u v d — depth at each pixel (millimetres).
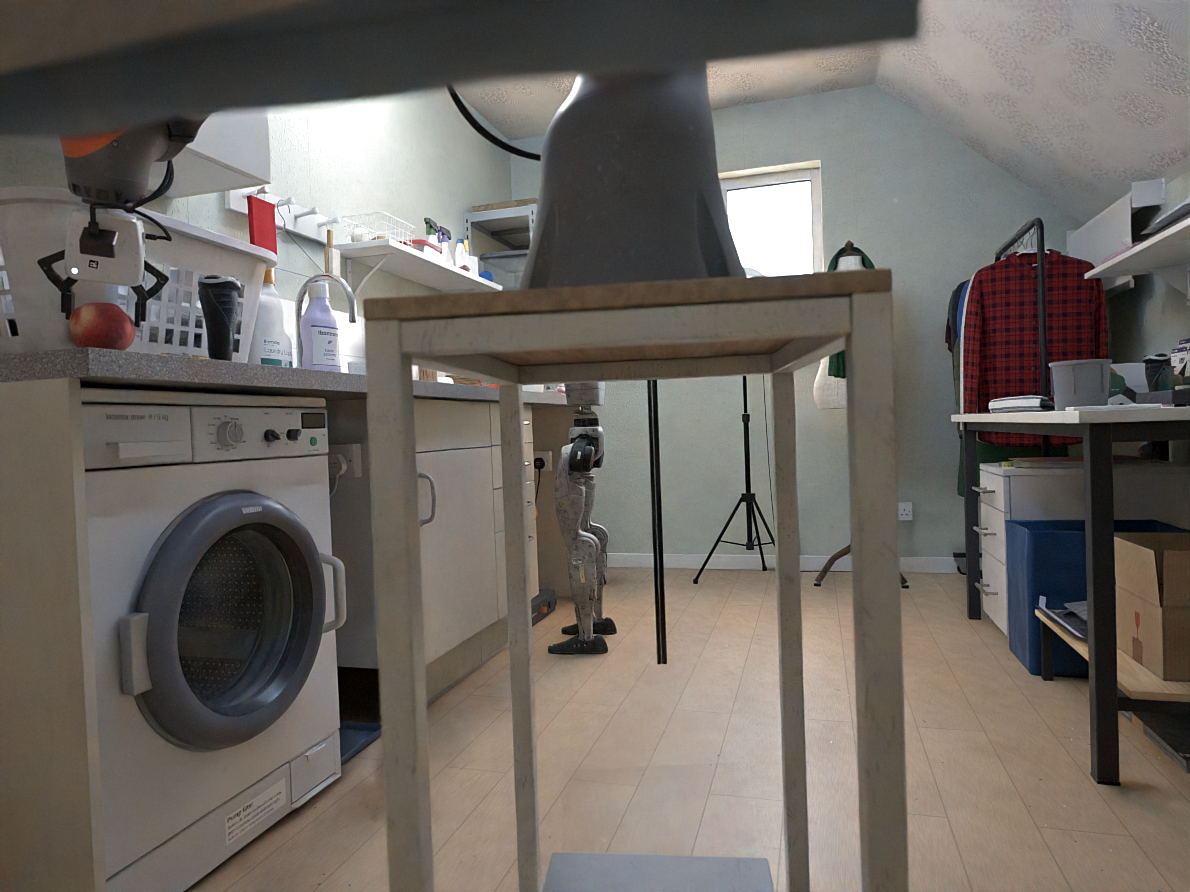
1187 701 1492
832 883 1249
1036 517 2413
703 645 2615
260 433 1465
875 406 508
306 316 1907
